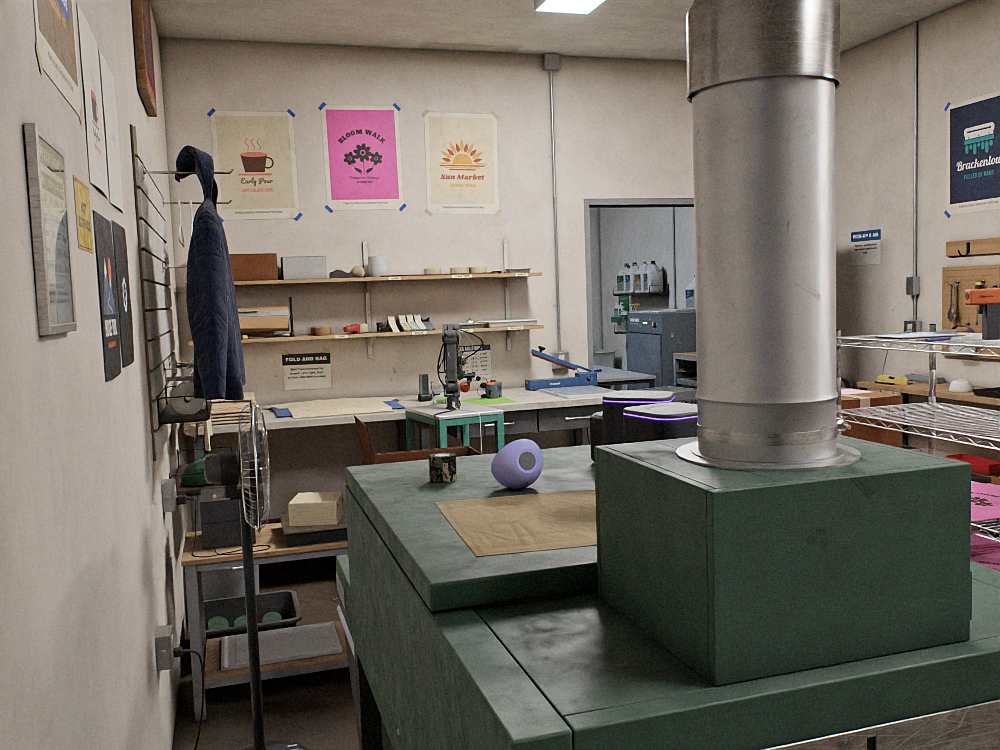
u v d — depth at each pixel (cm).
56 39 163.1
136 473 250.0
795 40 95.1
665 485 98.0
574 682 92.5
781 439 99.2
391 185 539.0
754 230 97.9
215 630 366.9
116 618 194.0
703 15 99.2
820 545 92.7
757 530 90.3
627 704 87.4
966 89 487.3
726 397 101.4
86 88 196.1
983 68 475.7
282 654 337.9
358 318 539.1
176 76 499.5
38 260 132.1
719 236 100.4
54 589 132.6
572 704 87.6
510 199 561.7
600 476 115.4
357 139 531.1
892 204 546.2
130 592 220.6
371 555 161.0
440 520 145.1
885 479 94.5
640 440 136.2
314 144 524.2
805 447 99.6
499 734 84.5
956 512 97.6
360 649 202.0
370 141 533.4
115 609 193.4
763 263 97.9
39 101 144.6
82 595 155.2
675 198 595.6
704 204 102.2
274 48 513.8
